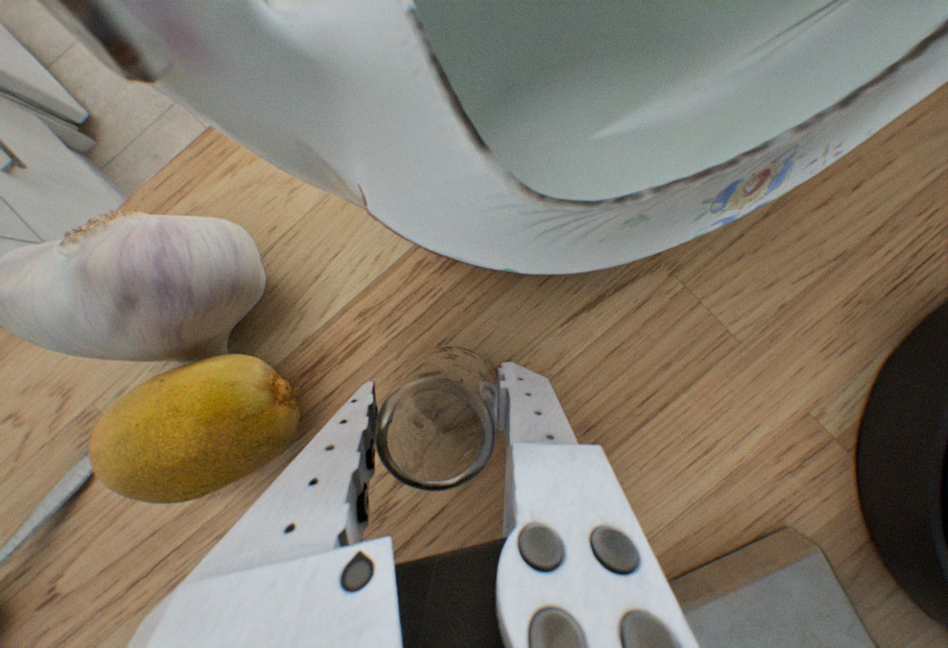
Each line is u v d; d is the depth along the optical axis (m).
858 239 0.128
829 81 0.085
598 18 0.103
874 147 0.127
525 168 0.112
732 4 0.096
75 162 0.880
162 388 0.094
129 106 1.052
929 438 0.108
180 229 0.087
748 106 0.102
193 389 0.094
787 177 0.069
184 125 1.050
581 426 0.130
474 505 0.131
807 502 0.129
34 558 0.134
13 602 0.135
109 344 0.089
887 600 0.129
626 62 0.111
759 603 0.116
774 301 0.128
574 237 0.060
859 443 0.126
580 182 0.112
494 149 0.113
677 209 0.063
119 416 0.091
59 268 0.084
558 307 0.130
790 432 0.129
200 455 0.091
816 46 0.090
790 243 0.128
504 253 0.060
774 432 0.129
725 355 0.129
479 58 0.100
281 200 0.131
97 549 0.134
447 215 0.053
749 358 0.129
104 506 0.134
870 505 0.124
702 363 0.129
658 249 0.071
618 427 0.130
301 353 0.132
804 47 0.093
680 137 0.111
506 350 0.130
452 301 0.130
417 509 0.131
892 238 0.127
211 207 0.132
